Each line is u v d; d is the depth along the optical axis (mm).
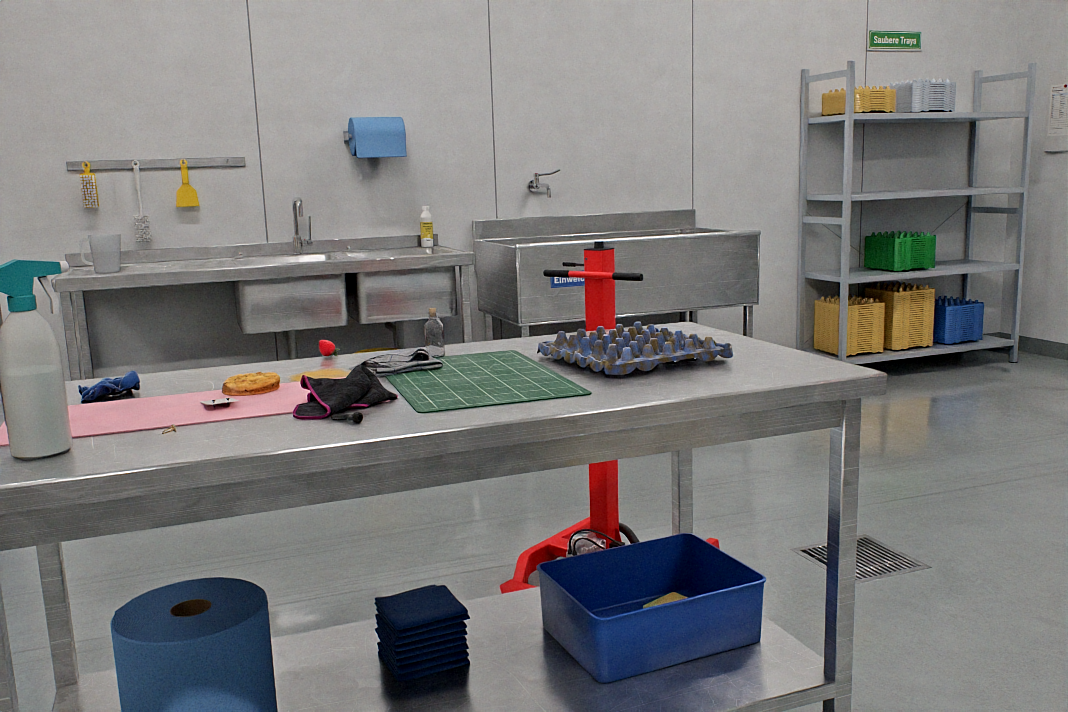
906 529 3196
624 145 5062
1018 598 2669
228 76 4313
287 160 4465
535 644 1985
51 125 4095
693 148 5211
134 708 1579
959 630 2498
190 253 4364
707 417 1566
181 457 1305
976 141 5853
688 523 2343
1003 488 3562
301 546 3224
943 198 5881
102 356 4320
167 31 4195
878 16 5493
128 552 3222
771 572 2893
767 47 5270
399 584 2896
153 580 2986
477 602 2190
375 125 4398
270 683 1686
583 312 4400
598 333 1981
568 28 4845
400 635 1835
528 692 1802
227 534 3357
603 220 5034
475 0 4653
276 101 4404
